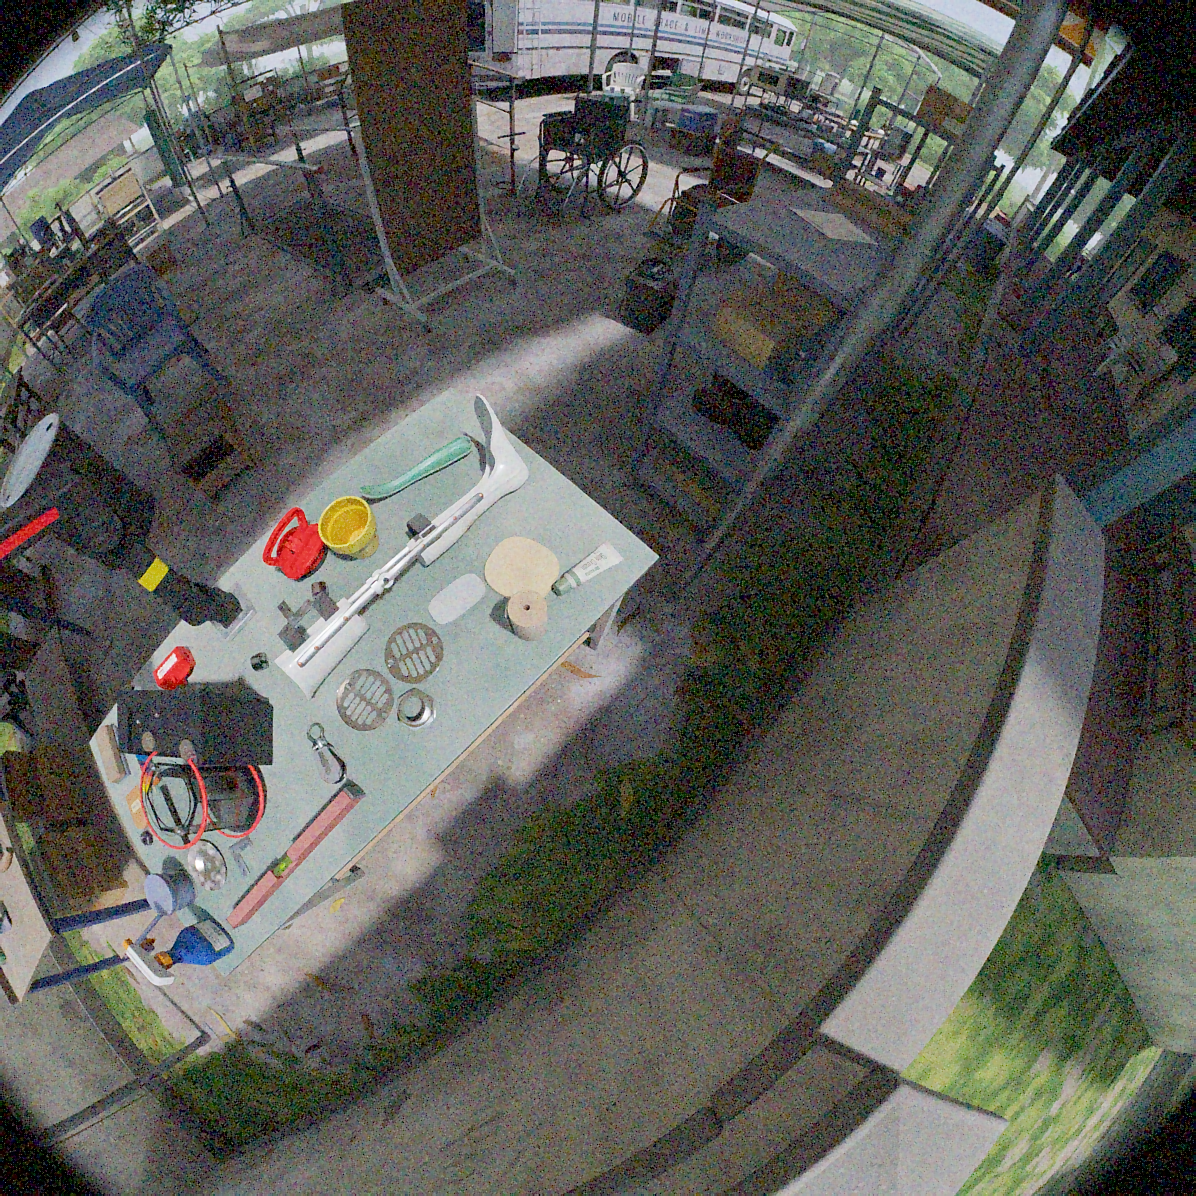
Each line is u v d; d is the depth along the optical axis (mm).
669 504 1747
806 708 1208
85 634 1319
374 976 1092
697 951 652
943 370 2352
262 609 733
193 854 553
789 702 1359
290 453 1719
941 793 487
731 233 693
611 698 1486
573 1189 233
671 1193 186
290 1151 502
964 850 380
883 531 1804
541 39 3239
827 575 1690
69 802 852
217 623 698
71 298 1203
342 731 679
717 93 5985
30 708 263
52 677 1058
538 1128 403
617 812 1363
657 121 3984
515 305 2110
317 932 1121
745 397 1371
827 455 1917
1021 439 1618
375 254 2280
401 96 971
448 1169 346
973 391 1825
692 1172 208
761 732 1362
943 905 357
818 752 939
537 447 1793
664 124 3827
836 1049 296
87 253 1528
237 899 549
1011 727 435
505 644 751
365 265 2230
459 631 752
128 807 562
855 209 831
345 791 602
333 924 1141
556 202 2626
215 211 2861
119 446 1697
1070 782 1041
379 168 1228
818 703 1158
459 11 694
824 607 1654
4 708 209
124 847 916
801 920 528
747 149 3797
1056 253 6102
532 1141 373
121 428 1741
